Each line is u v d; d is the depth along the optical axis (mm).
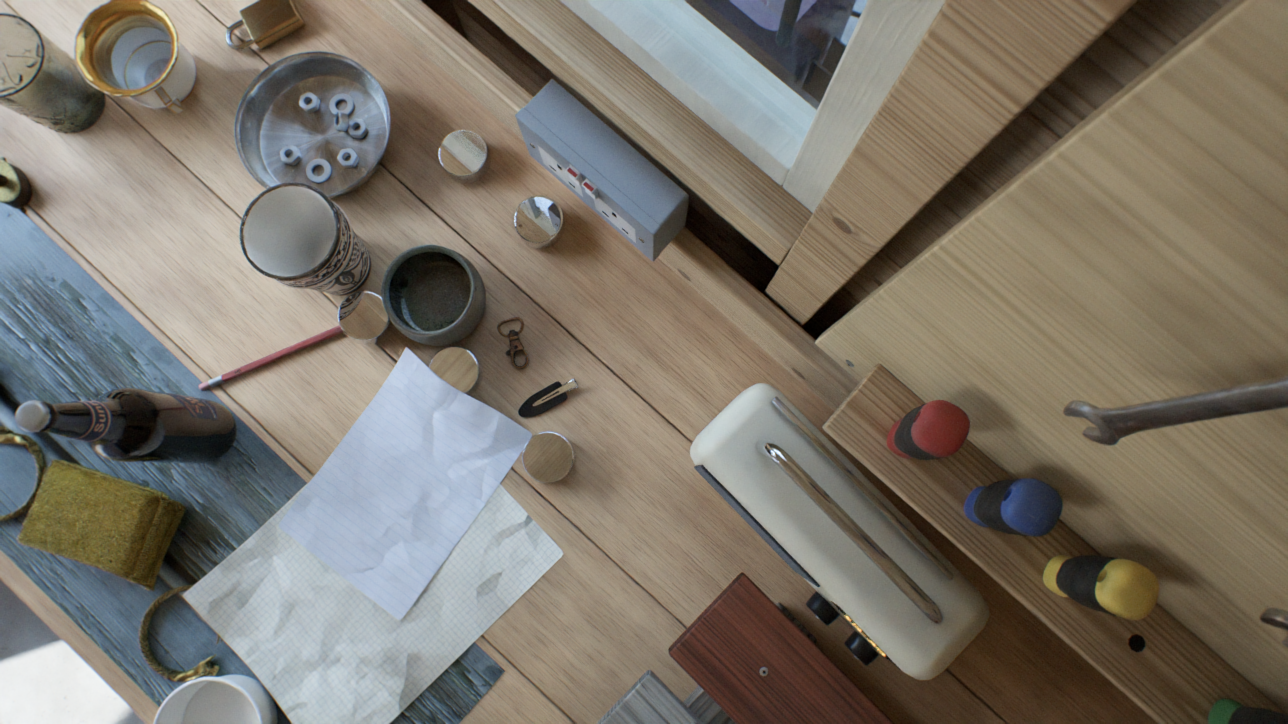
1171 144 239
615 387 821
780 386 821
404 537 801
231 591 787
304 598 794
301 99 838
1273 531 380
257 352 826
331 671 782
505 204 846
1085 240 306
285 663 782
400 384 813
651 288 834
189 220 844
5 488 808
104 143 855
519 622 792
